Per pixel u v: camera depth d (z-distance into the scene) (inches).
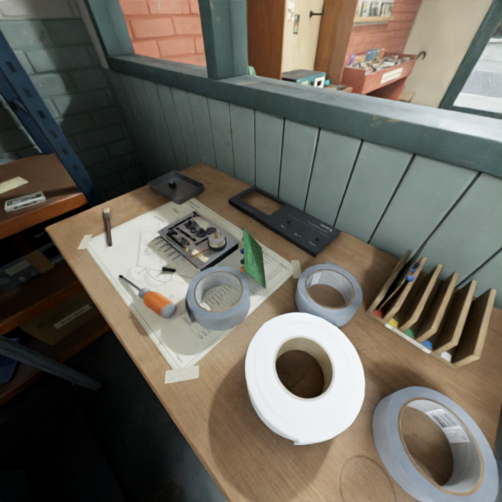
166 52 45.20
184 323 15.53
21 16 30.98
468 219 15.54
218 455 10.93
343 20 65.65
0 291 34.68
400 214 18.49
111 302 16.67
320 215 24.31
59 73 36.25
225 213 23.96
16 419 31.51
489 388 12.85
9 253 33.91
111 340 47.99
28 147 37.90
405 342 14.64
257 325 15.44
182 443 36.56
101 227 22.44
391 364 13.73
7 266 32.73
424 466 10.66
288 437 10.30
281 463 10.74
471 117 15.07
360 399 10.71
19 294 34.31
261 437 11.39
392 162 16.80
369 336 14.91
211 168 30.78
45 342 40.34
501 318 15.76
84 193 30.26
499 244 15.14
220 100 24.93
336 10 65.49
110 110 43.34
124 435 37.26
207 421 11.84
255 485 10.24
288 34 63.37
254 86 21.29
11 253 33.91
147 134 41.77
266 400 10.65
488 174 13.63
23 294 34.31
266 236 21.51
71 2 33.48
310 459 10.83
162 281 17.94
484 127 13.79
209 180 28.61
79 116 40.53
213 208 24.57
